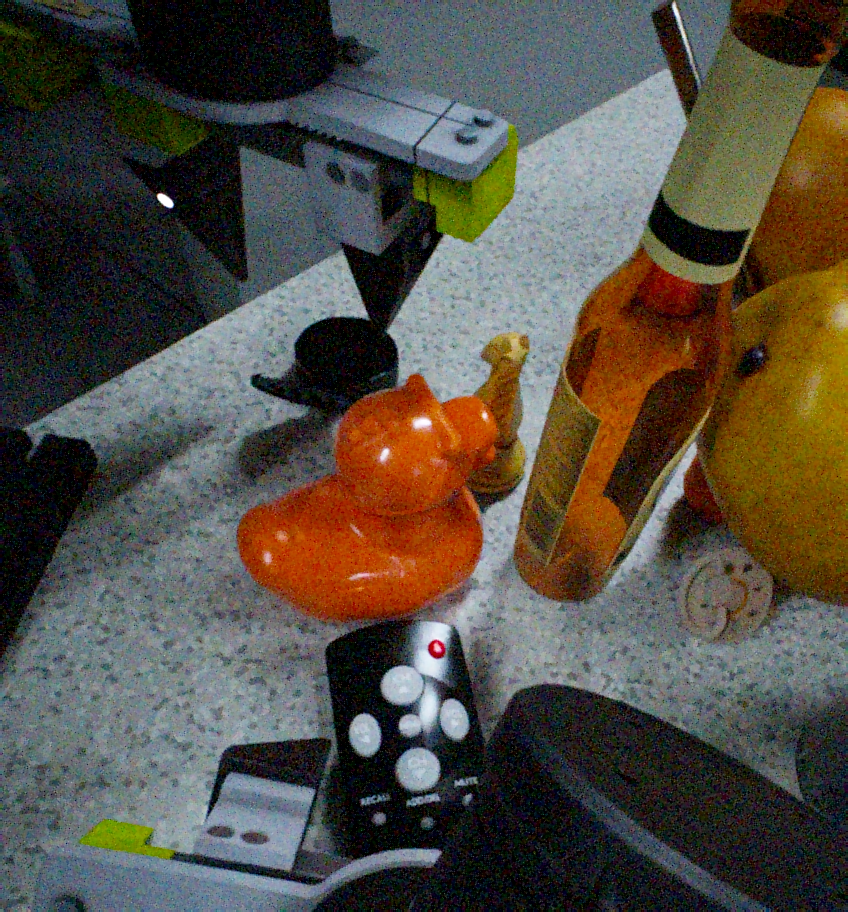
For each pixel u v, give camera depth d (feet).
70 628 0.924
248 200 2.958
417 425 0.815
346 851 0.848
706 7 3.158
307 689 0.938
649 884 0.213
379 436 0.804
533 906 0.237
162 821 0.830
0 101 5.910
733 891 0.209
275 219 3.072
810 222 1.275
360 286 0.894
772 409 0.795
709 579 1.098
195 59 0.651
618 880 0.211
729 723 1.019
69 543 0.982
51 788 0.827
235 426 1.128
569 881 0.224
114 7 0.745
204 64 0.654
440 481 0.827
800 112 0.534
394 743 0.840
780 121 0.530
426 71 2.859
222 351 1.201
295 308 1.280
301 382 1.127
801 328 0.786
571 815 0.229
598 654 1.038
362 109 0.698
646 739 0.327
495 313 1.366
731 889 0.210
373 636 0.909
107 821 0.612
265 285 3.299
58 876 0.525
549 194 1.593
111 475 1.046
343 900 0.538
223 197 0.915
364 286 0.890
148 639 0.934
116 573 0.972
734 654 1.078
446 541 0.939
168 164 0.837
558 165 1.657
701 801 0.277
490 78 2.992
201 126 0.748
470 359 1.293
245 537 0.873
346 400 1.099
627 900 0.202
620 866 0.217
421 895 0.298
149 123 0.721
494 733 0.289
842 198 1.247
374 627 0.916
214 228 0.923
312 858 0.606
